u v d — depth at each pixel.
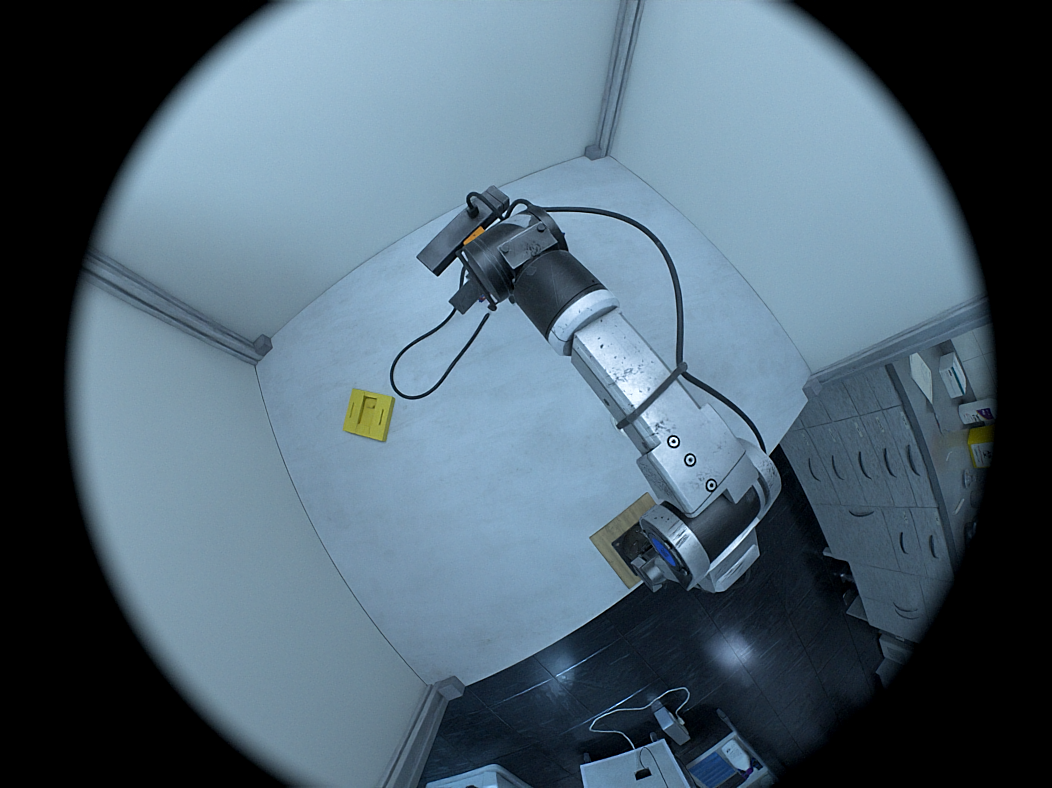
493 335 0.627
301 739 0.157
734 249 0.652
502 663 0.461
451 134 0.510
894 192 0.219
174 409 0.296
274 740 0.131
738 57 0.284
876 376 0.617
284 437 0.568
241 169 0.283
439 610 0.490
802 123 0.290
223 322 0.477
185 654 0.123
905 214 0.221
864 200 0.279
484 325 0.633
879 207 0.260
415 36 0.271
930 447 0.457
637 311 0.644
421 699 0.385
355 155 0.423
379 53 0.269
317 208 0.464
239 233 0.370
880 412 0.640
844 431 0.832
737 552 0.183
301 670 0.248
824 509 1.073
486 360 0.614
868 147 0.215
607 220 0.710
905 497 0.585
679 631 1.124
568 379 0.605
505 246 0.210
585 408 0.592
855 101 0.183
